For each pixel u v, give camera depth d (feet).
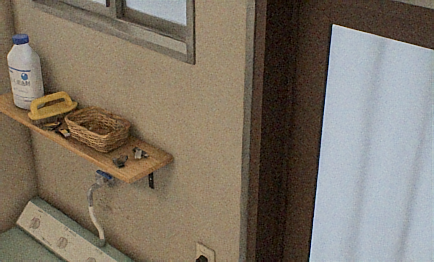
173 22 5.699
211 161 5.623
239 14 4.795
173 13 5.698
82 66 6.532
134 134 6.306
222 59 5.087
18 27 7.163
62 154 7.477
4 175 7.777
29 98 6.765
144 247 6.919
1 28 7.102
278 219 5.744
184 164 5.910
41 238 7.634
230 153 5.411
